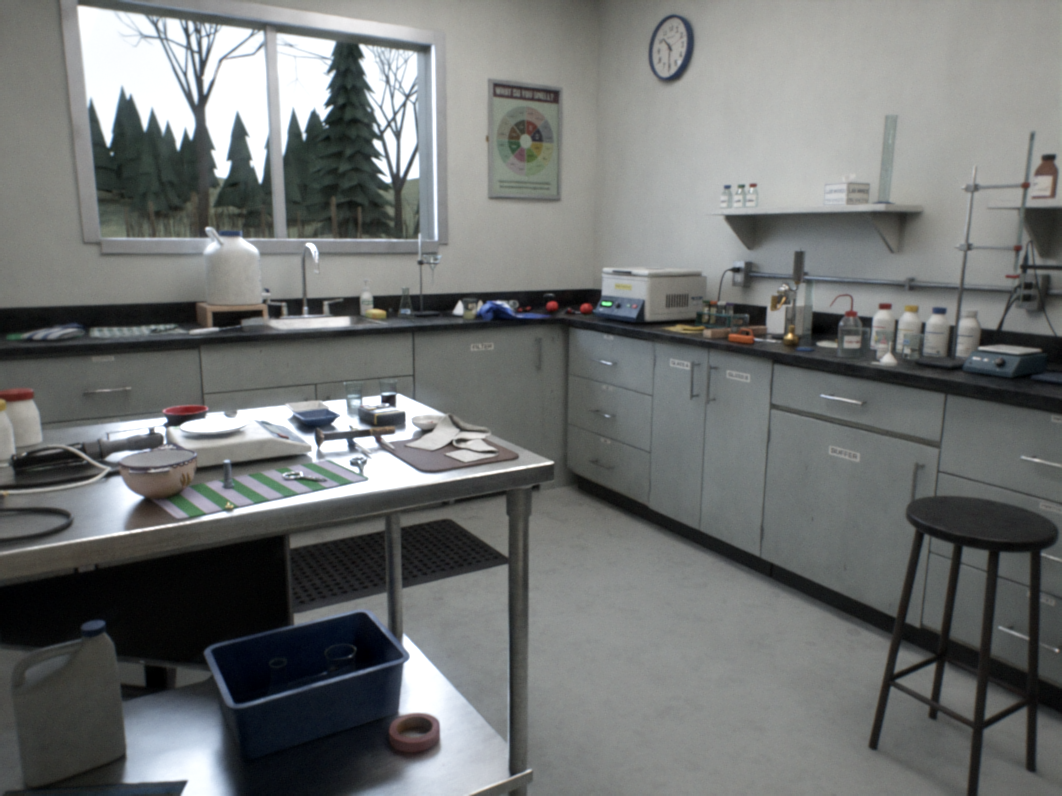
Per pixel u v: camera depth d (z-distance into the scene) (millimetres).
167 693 1924
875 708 2273
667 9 4056
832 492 2760
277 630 1943
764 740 2124
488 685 2371
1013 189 2729
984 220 2821
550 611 2840
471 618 2783
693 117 3974
